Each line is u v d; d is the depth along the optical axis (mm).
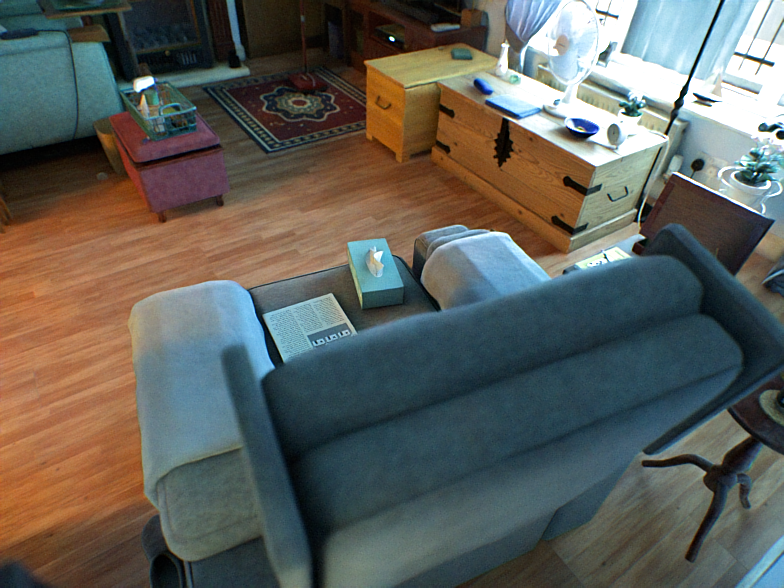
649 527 1424
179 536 847
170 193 2315
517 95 2528
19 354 1814
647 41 2589
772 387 1143
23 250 2243
